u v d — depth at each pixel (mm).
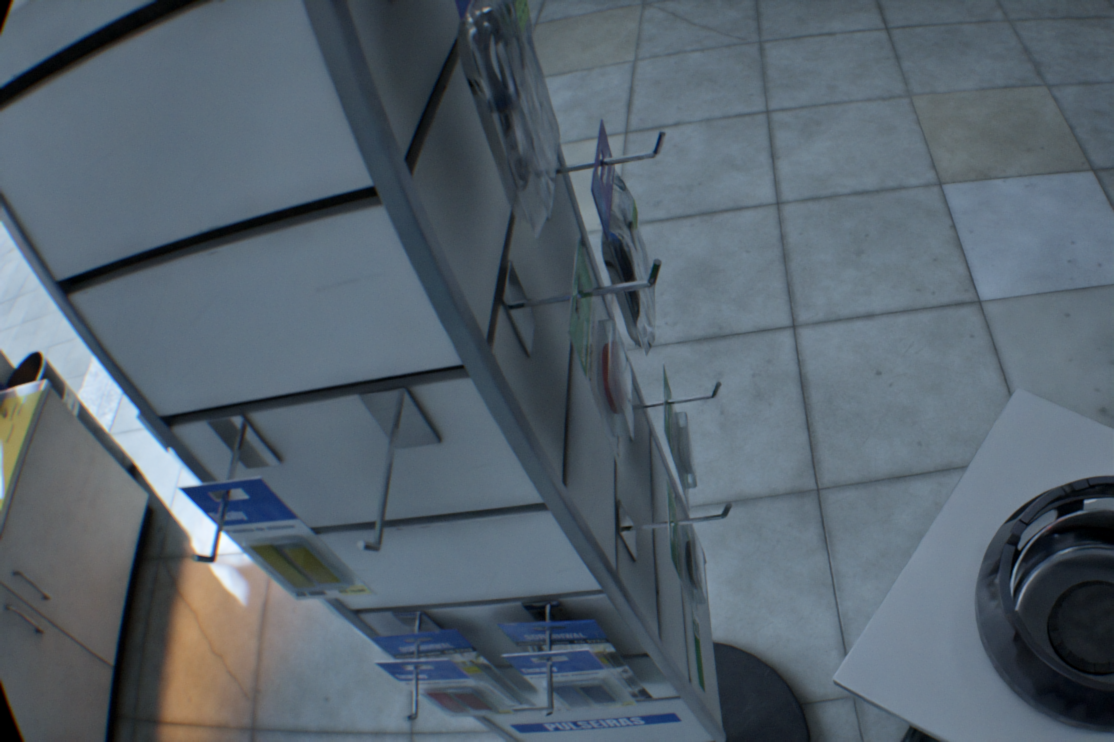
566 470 539
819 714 1472
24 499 1026
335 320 356
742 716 1429
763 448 1832
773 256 2197
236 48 238
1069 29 2998
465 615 610
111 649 1233
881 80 2726
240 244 305
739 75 2738
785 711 1448
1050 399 1939
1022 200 2364
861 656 1297
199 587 1473
